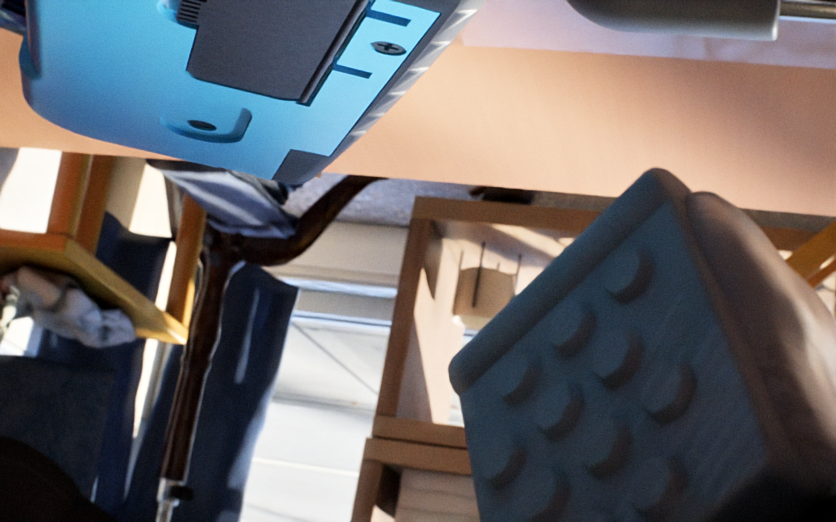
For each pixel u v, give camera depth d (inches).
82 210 74.37
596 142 11.32
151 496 90.54
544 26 9.55
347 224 110.09
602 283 2.75
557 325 2.76
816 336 2.58
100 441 67.00
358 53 4.45
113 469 88.73
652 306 2.59
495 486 2.71
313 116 5.21
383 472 84.38
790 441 2.23
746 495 2.19
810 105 9.95
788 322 2.51
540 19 9.46
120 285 63.33
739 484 2.19
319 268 109.51
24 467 62.19
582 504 2.48
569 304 2.76
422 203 89.37
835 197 11.50
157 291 92.53
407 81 4.70
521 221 87.49
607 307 2.70
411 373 87.77
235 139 5.76
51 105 5.68
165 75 5.03
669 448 2.36
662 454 2.37
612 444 2.45
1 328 48.56
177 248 72.24
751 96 9.99
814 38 8.99
